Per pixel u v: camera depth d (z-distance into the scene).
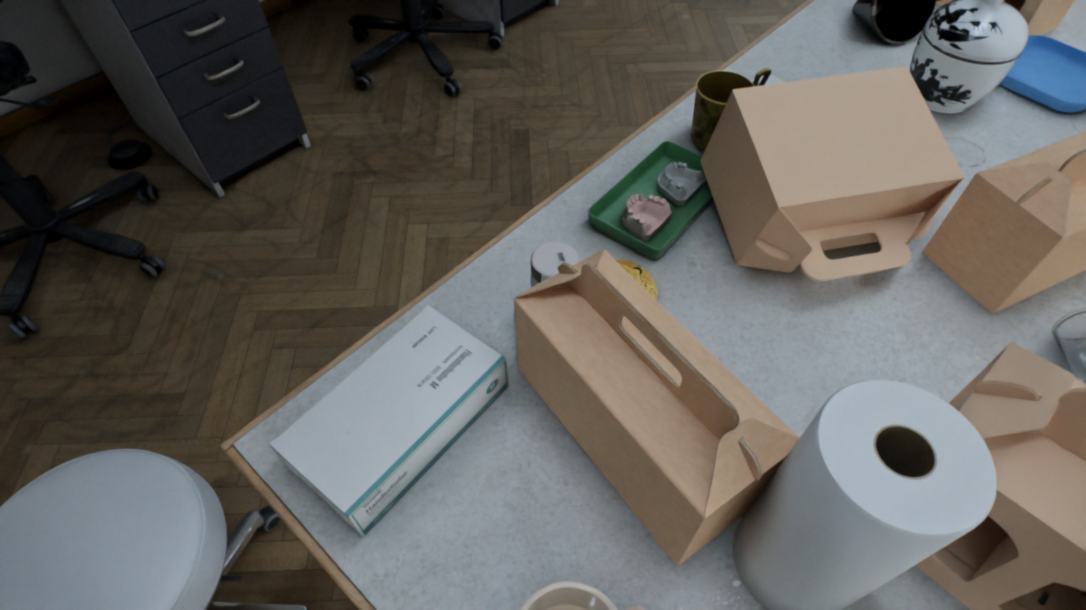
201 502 1.079
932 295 0.855
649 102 2.547
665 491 0.580
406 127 2.478
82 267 2.070
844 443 0.450
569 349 0.641
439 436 0.695
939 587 0.634
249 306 1.961
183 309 1.959
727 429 0.554
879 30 1.191
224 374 1.815
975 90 1.022
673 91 2.588
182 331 1.909
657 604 0.630
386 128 2.477
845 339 0.815
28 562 0.998
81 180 2.326
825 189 0.763
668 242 0.887
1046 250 0.740
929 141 0.795
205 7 1.855
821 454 0.446
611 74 2.668
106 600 0.965
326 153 2.393
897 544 0.428
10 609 0.959
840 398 0.472
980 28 0.967
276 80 2.143
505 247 0.922
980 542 0.658
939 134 0.799
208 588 1.040
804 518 0.485
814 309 0.845
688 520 0.567
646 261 0.901
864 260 0.813
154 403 1.763
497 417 0.758
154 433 1.708
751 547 0.597
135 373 1.823
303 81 2.677
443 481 0.711
